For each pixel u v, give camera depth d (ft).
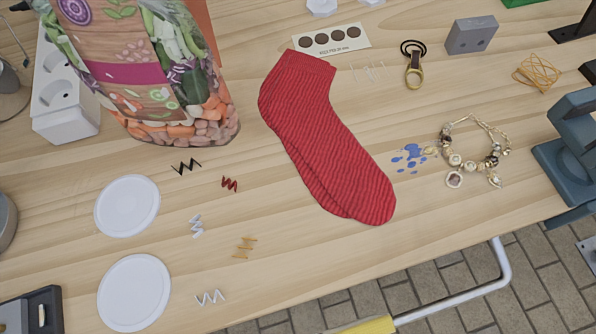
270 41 1.471
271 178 1.181
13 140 1.290
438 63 1.386
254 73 1.393
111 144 1.265
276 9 1.560
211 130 1.154
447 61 1.389
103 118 1.320
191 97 0.976
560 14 1.495
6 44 1.531
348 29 1.468
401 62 1.394
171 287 1.028
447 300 1.121
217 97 1.051
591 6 1.308
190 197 1.159
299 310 3.335
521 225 1.078
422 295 3.355
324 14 1.514
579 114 1.012
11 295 1.031
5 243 1.073
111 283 1.025
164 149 1.247
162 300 0.996
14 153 1.263
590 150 0.964
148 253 1.078
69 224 1.130
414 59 1.370
